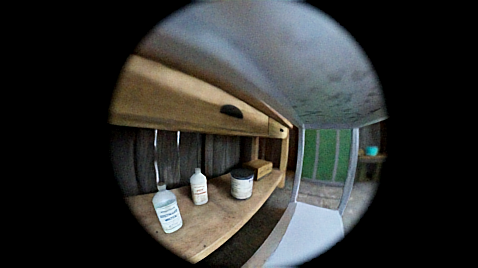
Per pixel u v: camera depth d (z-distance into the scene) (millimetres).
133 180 270
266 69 130
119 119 65
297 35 61
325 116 341
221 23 54
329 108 244
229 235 262
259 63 118
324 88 148
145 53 71
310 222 262
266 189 632
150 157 434
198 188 394
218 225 276
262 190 618
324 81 126
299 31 55
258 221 499
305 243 163
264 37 72
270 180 794
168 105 133
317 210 327
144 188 356
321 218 264
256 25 57
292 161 1724
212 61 77
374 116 152
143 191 343
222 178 782
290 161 1750
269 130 546
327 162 946
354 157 327
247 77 108
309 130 1150
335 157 885
